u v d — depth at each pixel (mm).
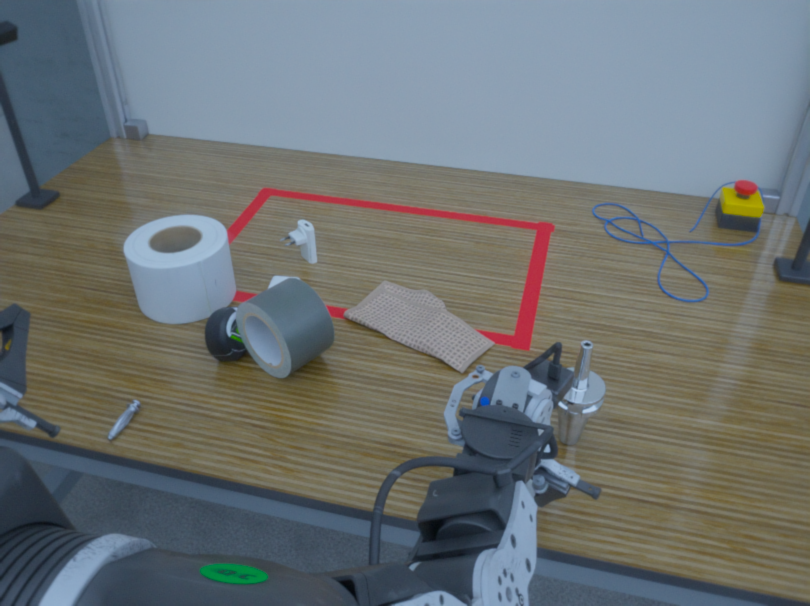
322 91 1501
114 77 1575
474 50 1372
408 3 1351
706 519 803
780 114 1299
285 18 1428
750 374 1000
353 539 1719
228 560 334
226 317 988
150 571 301
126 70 1588
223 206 1388
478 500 516
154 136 1660
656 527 794
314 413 937
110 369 1005
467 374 999
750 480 848
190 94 1583
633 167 1428
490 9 1320
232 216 1357
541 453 597
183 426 917
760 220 1330
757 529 791
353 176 1493
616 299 1144
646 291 1162
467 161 1512
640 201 1410
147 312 1093
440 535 527
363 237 1295
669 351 1040
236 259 1235
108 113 1619
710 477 851
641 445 893
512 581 480
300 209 1379
